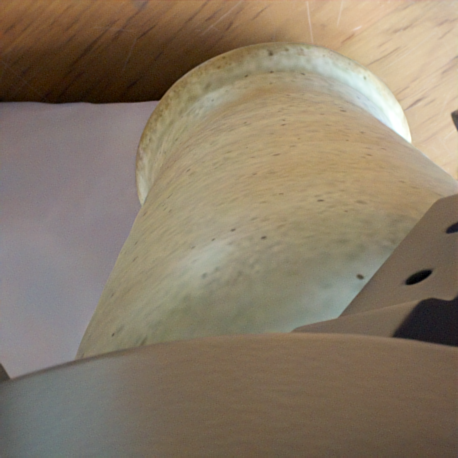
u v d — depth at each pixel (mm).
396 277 103
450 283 96
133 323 168
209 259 168
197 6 466
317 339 53
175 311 164
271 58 248
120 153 427
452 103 469
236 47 474
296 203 174
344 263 159
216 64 250
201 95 248
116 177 416
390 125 252
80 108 464
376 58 464
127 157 424
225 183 193
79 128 444
